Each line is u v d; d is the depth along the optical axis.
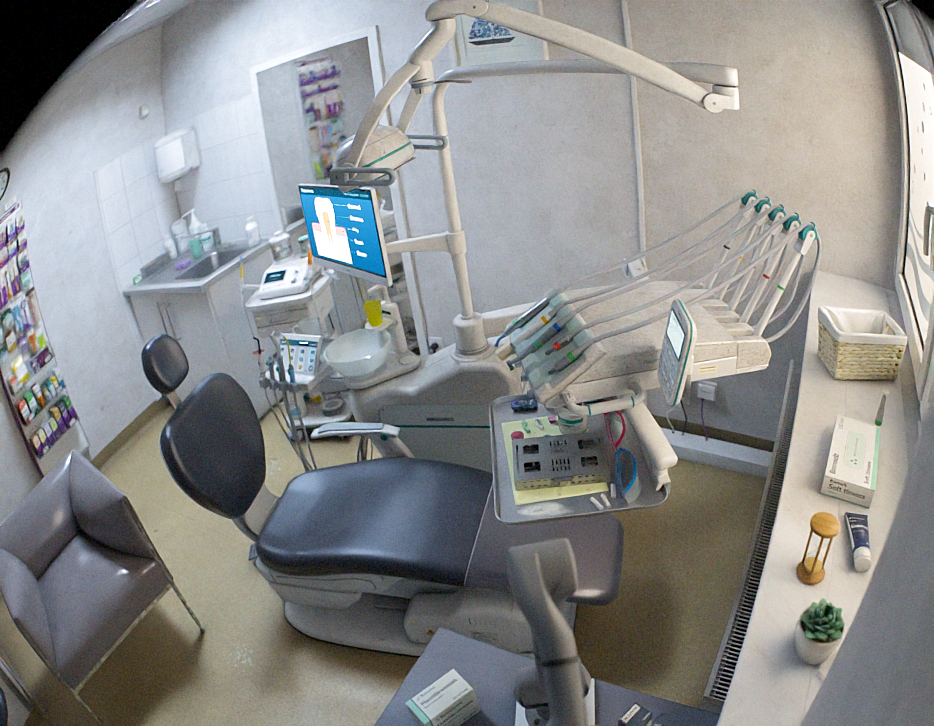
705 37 1.621
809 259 2.047
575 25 1.783
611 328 1.373
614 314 1.345
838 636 0.861
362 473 2.201
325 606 2.192
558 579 0.739
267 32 2.164
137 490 3.038
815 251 2.013
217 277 2.768
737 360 1.355
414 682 1.198
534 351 1.428
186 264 3.034
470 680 1.193
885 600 0.511
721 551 2.359
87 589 1.812
